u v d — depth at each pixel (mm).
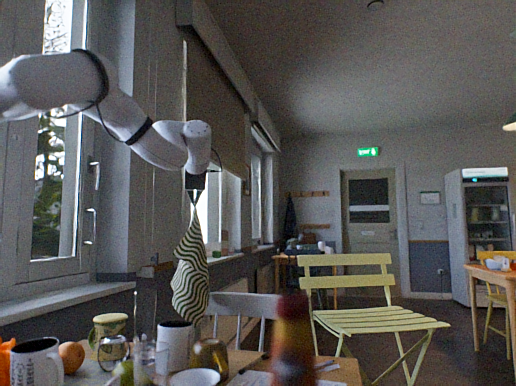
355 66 3490
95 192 1574
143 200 1688
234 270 3193
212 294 1198
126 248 1547
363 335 3505
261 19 2700
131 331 1557
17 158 1187
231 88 3135
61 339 1159
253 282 3927
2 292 1120
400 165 5594
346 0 2484
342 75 3691
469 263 4631
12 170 1167
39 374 659
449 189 5193
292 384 224
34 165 1259
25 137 1225
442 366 2701
